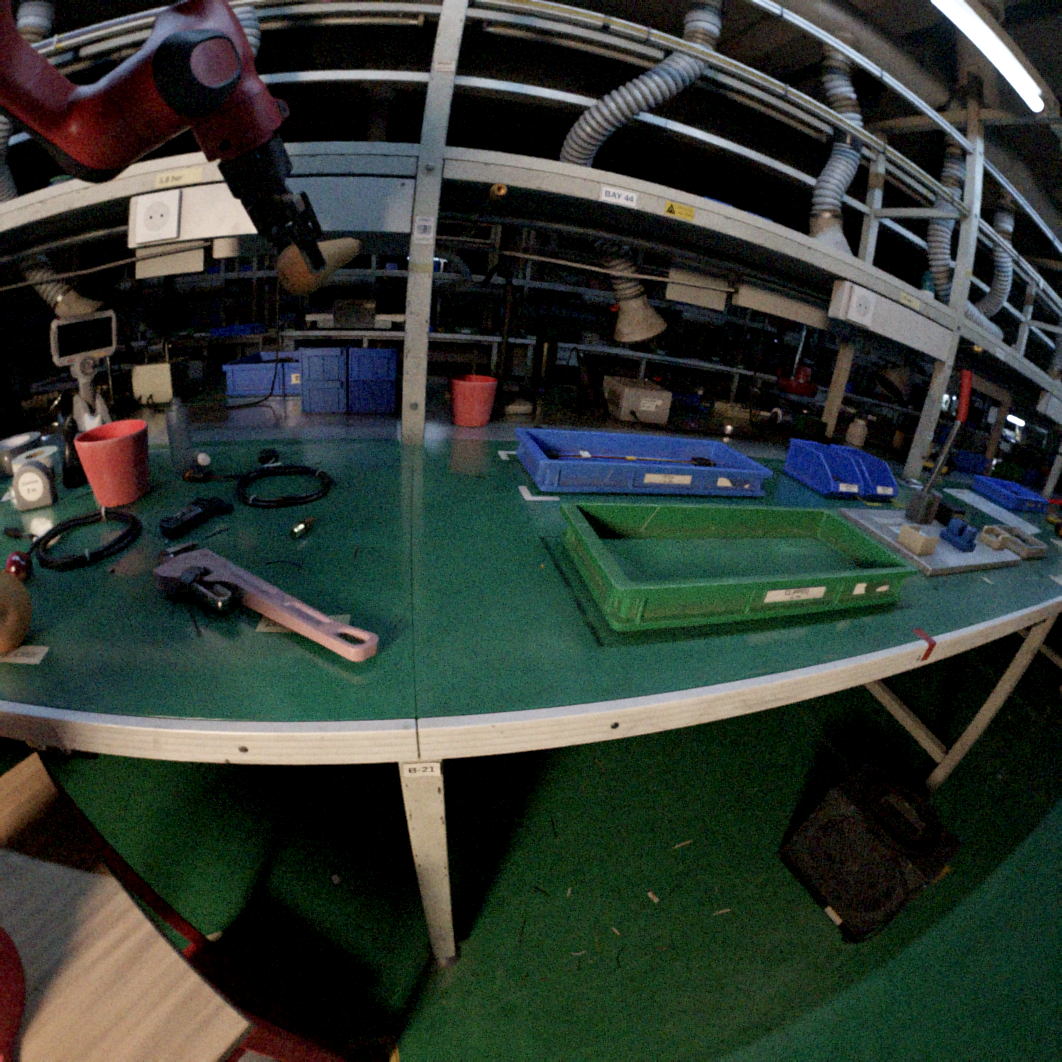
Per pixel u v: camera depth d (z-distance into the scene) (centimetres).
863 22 60.9
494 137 512.6
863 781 82.5
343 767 107.7
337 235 93.1
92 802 77.0
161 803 84.6
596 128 86.1
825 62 74.3
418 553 49.2
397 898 80.7
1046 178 195.0
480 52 287.1
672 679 36.3
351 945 69.6
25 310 377.0
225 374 279.6
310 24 75.2
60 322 63.2
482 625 39.9
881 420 226.7
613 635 40.7
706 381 756.2
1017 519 103.1
